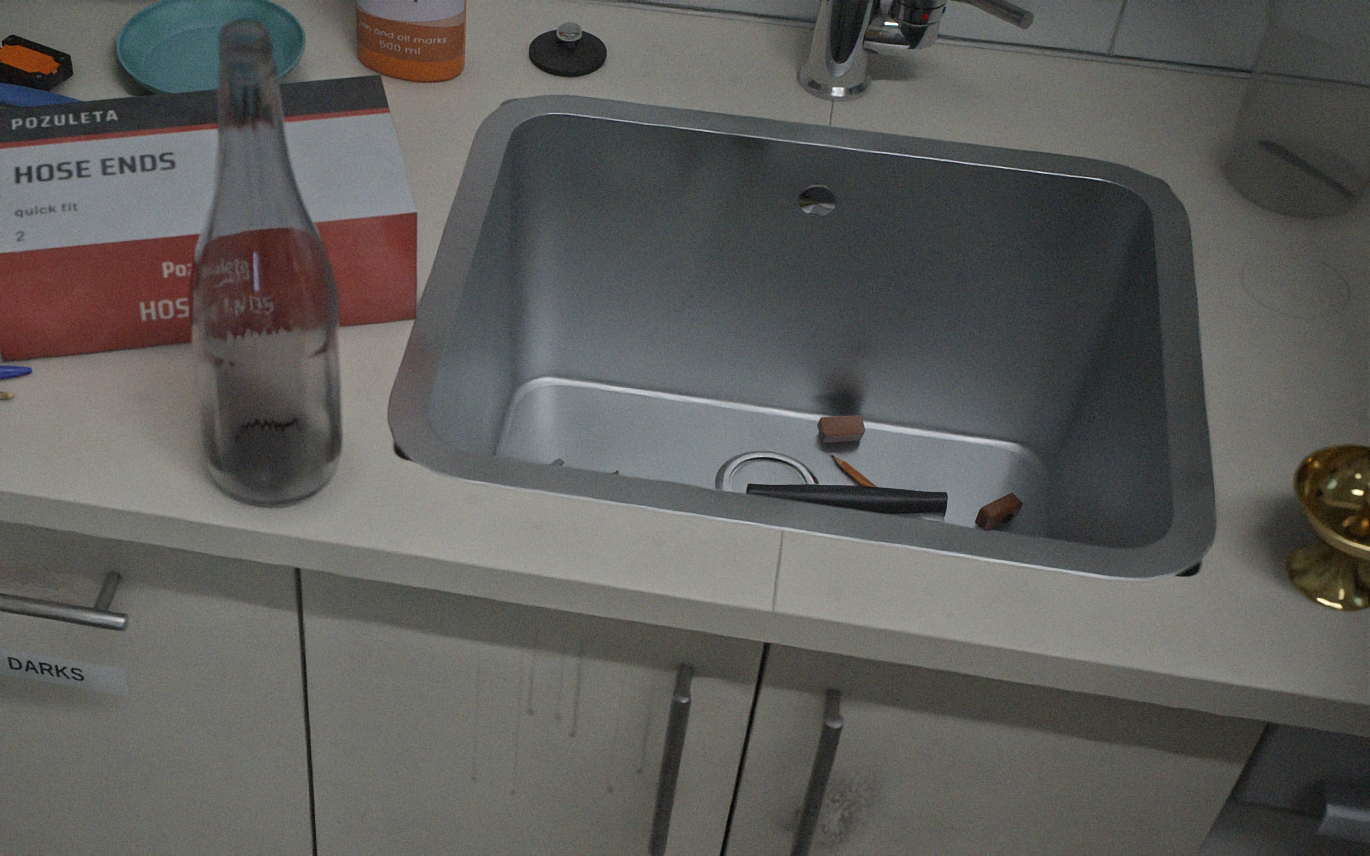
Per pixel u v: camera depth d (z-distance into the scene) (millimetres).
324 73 1528
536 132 1499
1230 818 1285
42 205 1264
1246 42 1512
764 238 1532
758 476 1594
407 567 1191
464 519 1201
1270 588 1164
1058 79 1524
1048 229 1473
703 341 1614
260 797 1442
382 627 1270
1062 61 1541
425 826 1425
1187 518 1201
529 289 1601
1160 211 1409
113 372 1292
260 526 1197
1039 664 1137
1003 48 1550
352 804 1424
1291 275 1362
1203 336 1318
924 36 1460
